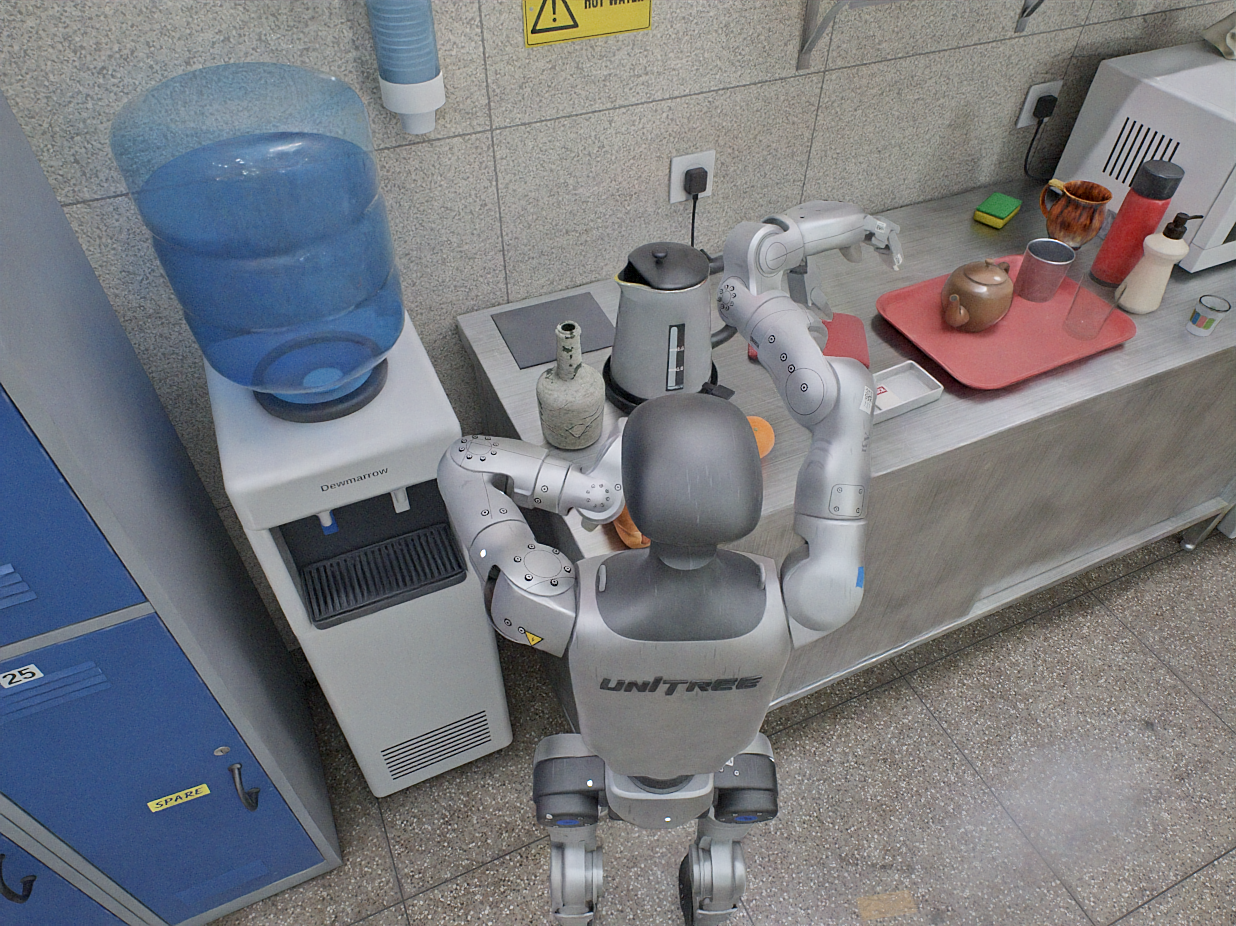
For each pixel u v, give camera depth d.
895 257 0.900
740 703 0.793
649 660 0.736
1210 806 1.760
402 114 1.104
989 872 1.661
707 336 1.202
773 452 1.204
